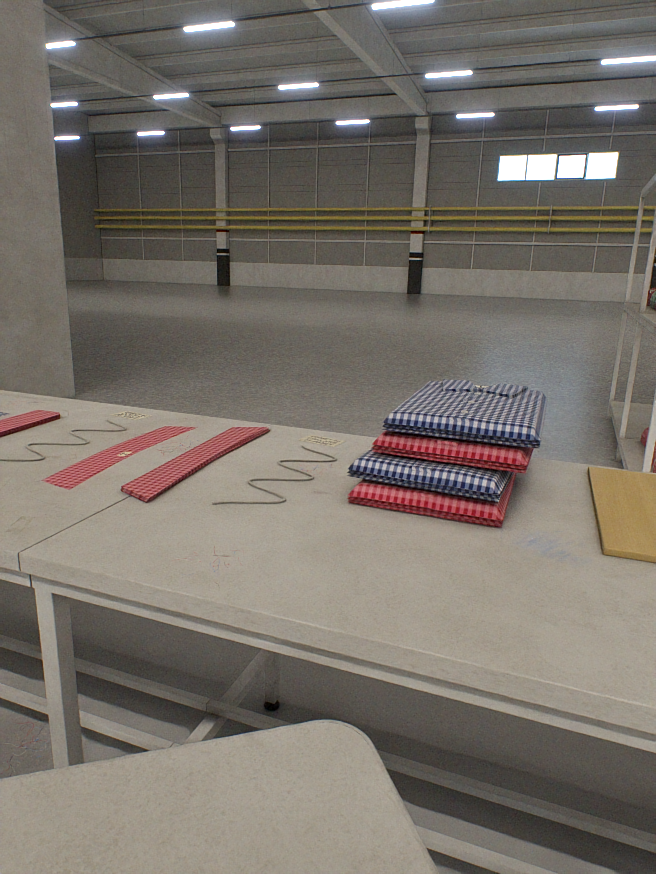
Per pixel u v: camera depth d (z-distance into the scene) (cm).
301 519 93.7
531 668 60.2
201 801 44.5
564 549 86.1
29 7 431.8
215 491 104.1
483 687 61.0
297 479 110.0
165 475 108.4
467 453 95.7
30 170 449.1
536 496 105.8
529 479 114.2
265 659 153.6
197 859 40.1
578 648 63.6
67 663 87.0
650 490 106.7
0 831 41.7
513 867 99.8
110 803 44.1
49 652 85.5
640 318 354.1
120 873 39.1
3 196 430.9
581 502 103.6
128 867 39.5
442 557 82.7
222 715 133.7
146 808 43.8
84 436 133.8
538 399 112.2
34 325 469.5
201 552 82.3
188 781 46.1
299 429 144.1
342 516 95.2
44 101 453.1
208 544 84.6
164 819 42.9
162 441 131.3
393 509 97.7
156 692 139.3
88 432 136.9
